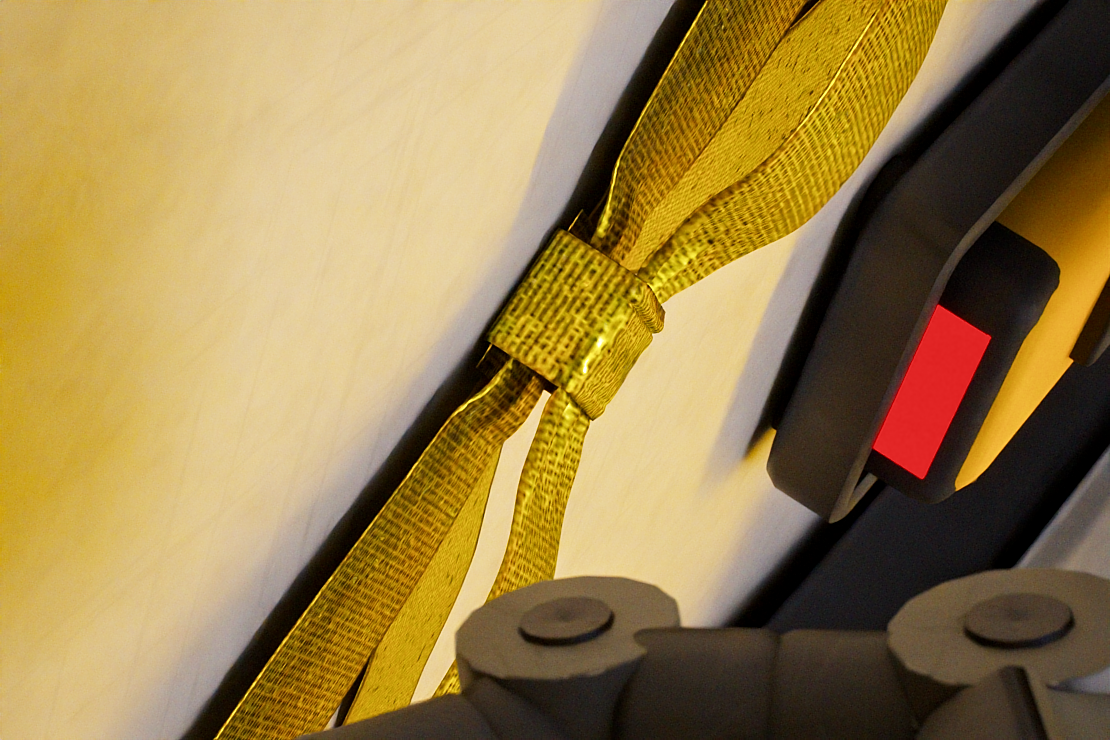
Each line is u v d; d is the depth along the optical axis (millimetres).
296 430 283
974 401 464
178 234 232
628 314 316
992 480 612
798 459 479
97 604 263
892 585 581
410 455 321
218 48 219
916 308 447
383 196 268
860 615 573
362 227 267
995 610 180
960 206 446
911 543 591
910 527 595
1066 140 478
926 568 587
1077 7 489
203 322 247
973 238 445
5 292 211
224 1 215
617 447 405
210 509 274
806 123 308
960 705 172
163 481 260
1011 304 450
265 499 287
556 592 194
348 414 294
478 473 336
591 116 309
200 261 239
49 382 226
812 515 586
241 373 261
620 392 389
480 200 293
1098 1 491
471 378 325
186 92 218
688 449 447
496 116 283
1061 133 465
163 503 263
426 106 264
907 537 592
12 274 210
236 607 298
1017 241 456
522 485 311
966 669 175
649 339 329
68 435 235
